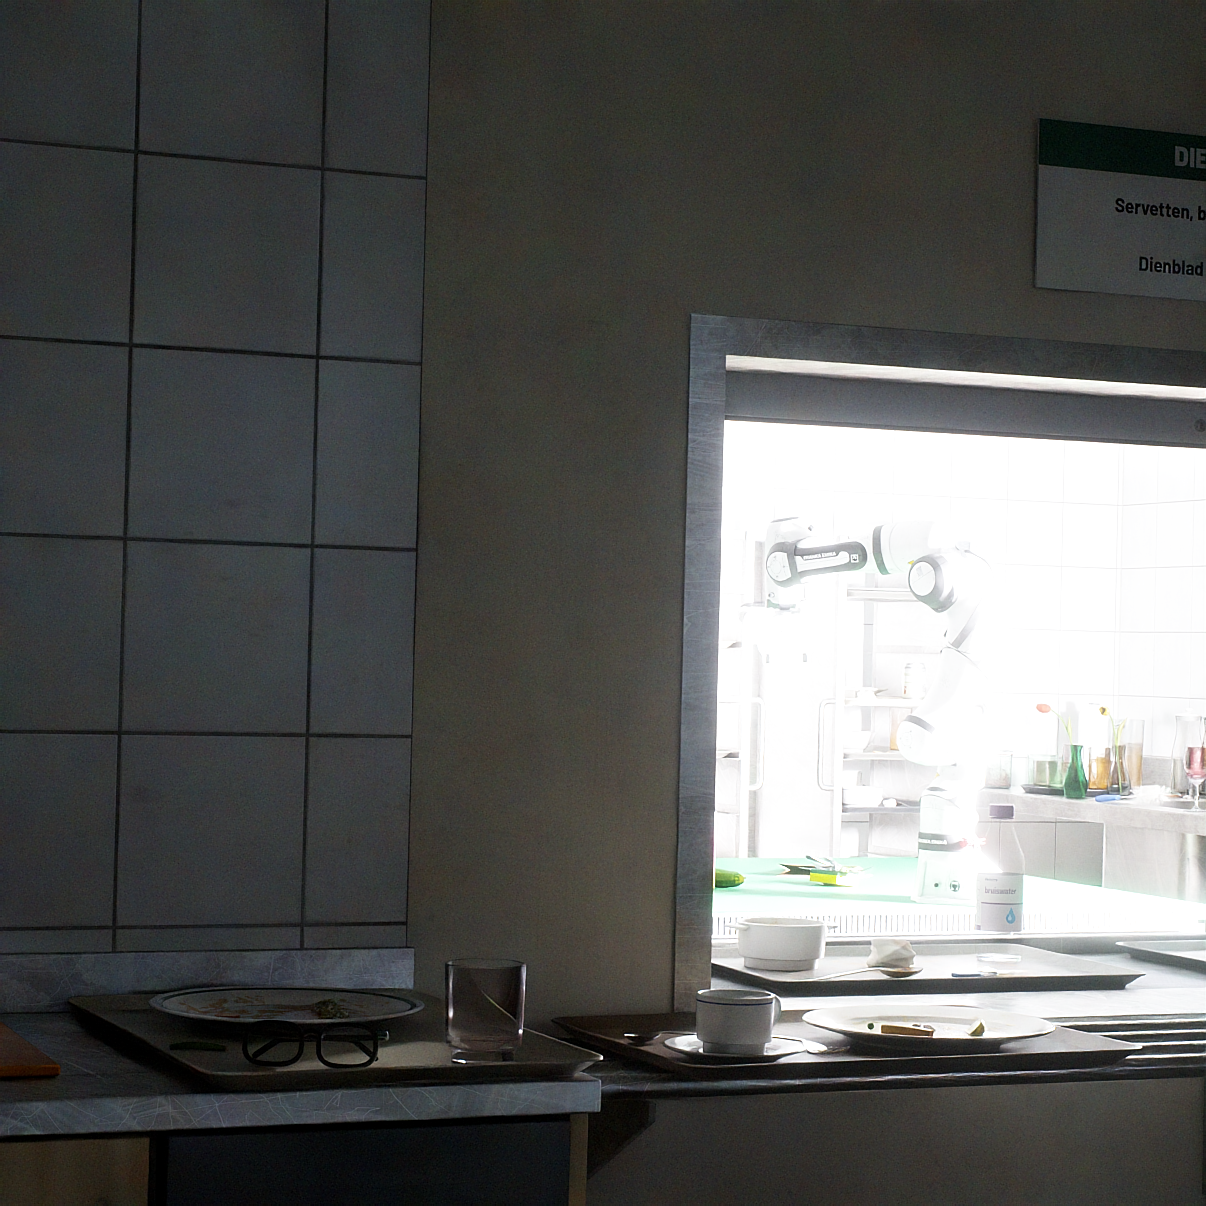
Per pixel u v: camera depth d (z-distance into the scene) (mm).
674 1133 3123
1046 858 8773
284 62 2962
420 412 3019
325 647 2975
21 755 2854
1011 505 8734
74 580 2875
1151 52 3366
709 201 3146
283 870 2956
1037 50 3307
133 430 2899
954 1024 3098
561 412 3078
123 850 2892
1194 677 8488
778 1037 2987
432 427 3022
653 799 3116
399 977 2986
